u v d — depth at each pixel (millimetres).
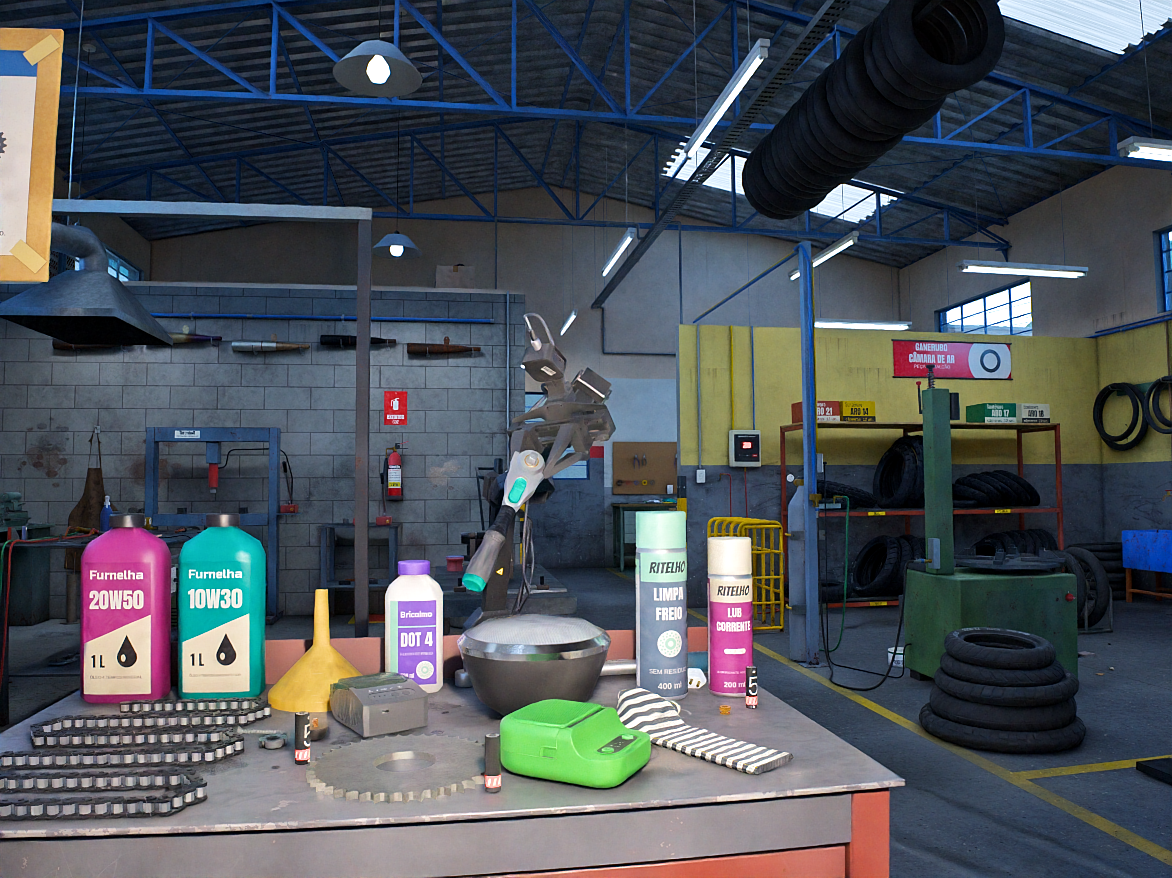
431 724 935
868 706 4133
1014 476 7574
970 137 8291
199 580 1031
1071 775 3065
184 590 1031
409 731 908
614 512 11379
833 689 4495
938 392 4537
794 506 5252
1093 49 6511
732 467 7714
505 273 11401
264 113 7948
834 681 4682
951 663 3613
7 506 6591
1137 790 2881
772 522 6309
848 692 4423
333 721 945
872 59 4364
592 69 8309
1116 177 8127
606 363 11563
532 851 693
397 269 11165
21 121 790
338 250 11050
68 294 4180
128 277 10056
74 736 827
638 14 7220
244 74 7160
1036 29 6426
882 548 7695
